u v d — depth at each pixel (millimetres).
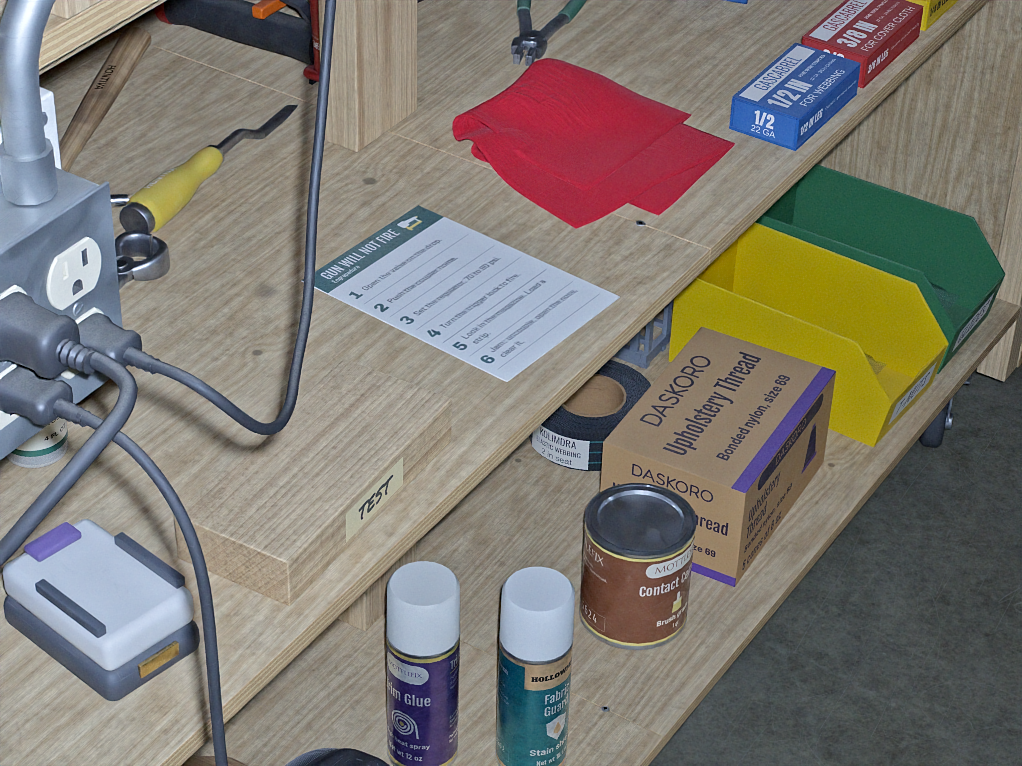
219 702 1022
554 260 1768
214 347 1665
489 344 1675
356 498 1479
